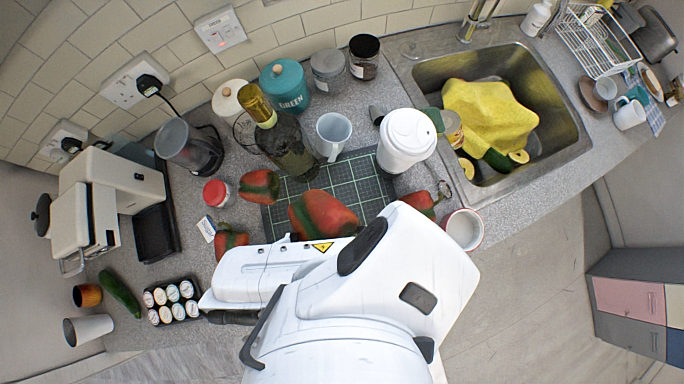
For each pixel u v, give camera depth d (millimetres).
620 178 1021
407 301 92
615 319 848
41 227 331
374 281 90
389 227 96
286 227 505
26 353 228
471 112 631
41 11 159
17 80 210
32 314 296
